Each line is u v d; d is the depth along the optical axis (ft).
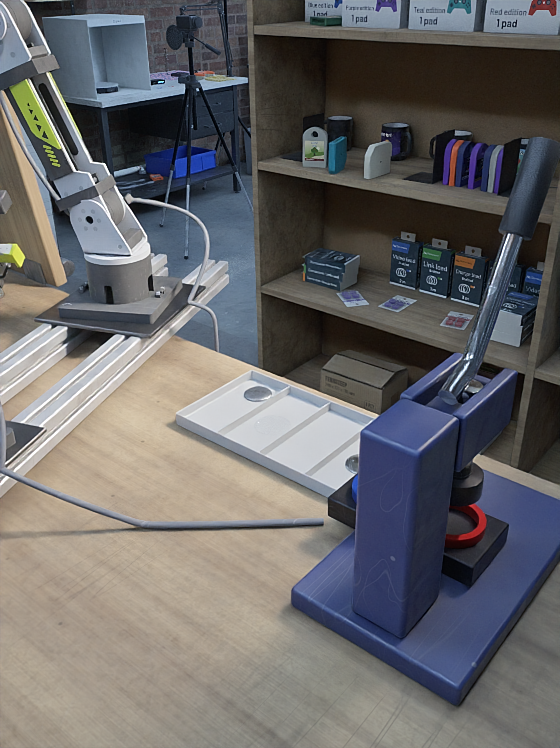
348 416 2.934
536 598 2.104
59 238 14.408
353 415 2.916
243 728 1.758
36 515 2.452
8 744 1.732
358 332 8.646
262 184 7.338
